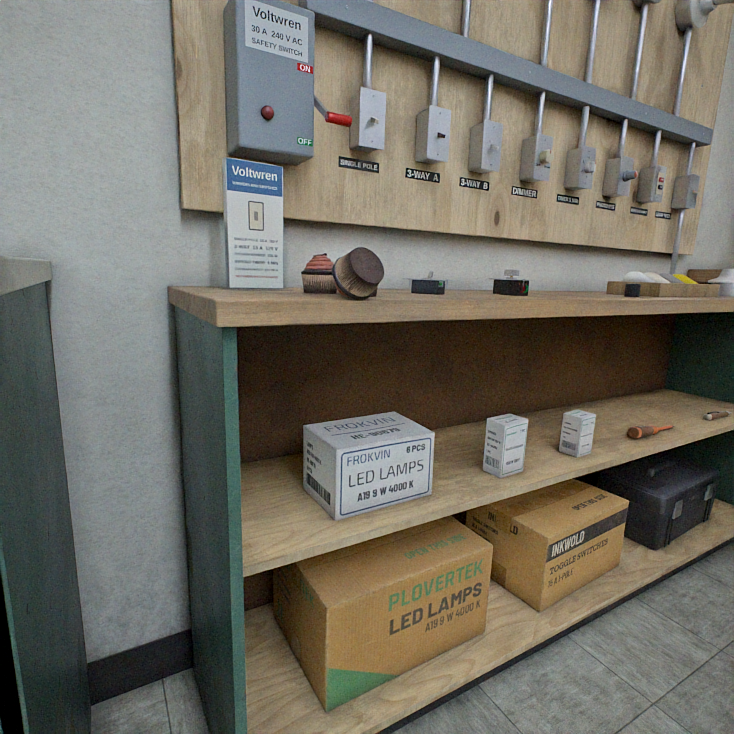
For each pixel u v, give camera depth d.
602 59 1.292
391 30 0.918
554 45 1.195
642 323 1.687
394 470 0.831
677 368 1.805
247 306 0.541
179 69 0.787
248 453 1.010
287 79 0.798
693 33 1.475
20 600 0.384
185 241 0.879
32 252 0.766
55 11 0.723
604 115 1.318
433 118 0.996
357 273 0.579
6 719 0.366
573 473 1.025
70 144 0.764
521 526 1.124
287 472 0.970
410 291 0.977
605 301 0.884
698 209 1.684
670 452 1.850
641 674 1.069
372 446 0.795
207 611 0.808
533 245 1.349
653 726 0.945
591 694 1.013
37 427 0.554
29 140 0.737
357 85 0.950
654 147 1.443
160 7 0.790
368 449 0.792
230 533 0.606
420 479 0.868
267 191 0.794
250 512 0.805
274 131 0.803
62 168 0.765
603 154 1.369
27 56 0.717
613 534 1.242
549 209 1.298
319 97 0.916
